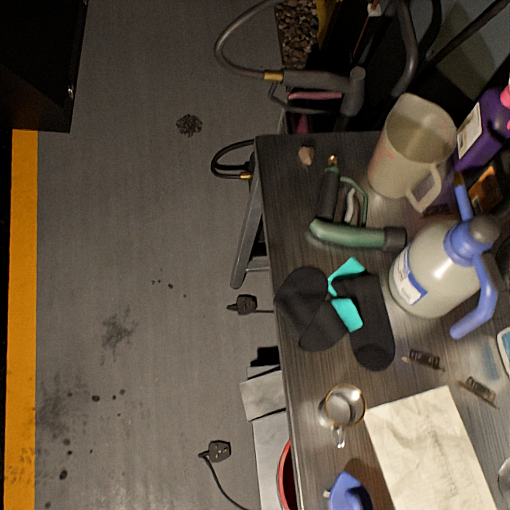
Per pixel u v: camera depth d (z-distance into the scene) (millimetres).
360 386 1019
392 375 1031
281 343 1031
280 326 1040
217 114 2122
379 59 1855
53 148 2015
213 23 2251
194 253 1941
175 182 2018
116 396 1769
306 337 1035
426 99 1553
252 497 1714
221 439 1759
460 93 1378
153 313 1863
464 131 1136
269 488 1555
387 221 1128
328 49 2224
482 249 884
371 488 966
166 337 1842
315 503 950
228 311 1889
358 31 2027
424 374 1037
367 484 967
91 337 1819
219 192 2022
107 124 2065
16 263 1872
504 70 1199
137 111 2094
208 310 1883
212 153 2069
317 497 953
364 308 1063
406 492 969
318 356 1029
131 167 2020
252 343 1862
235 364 1835
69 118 2021
